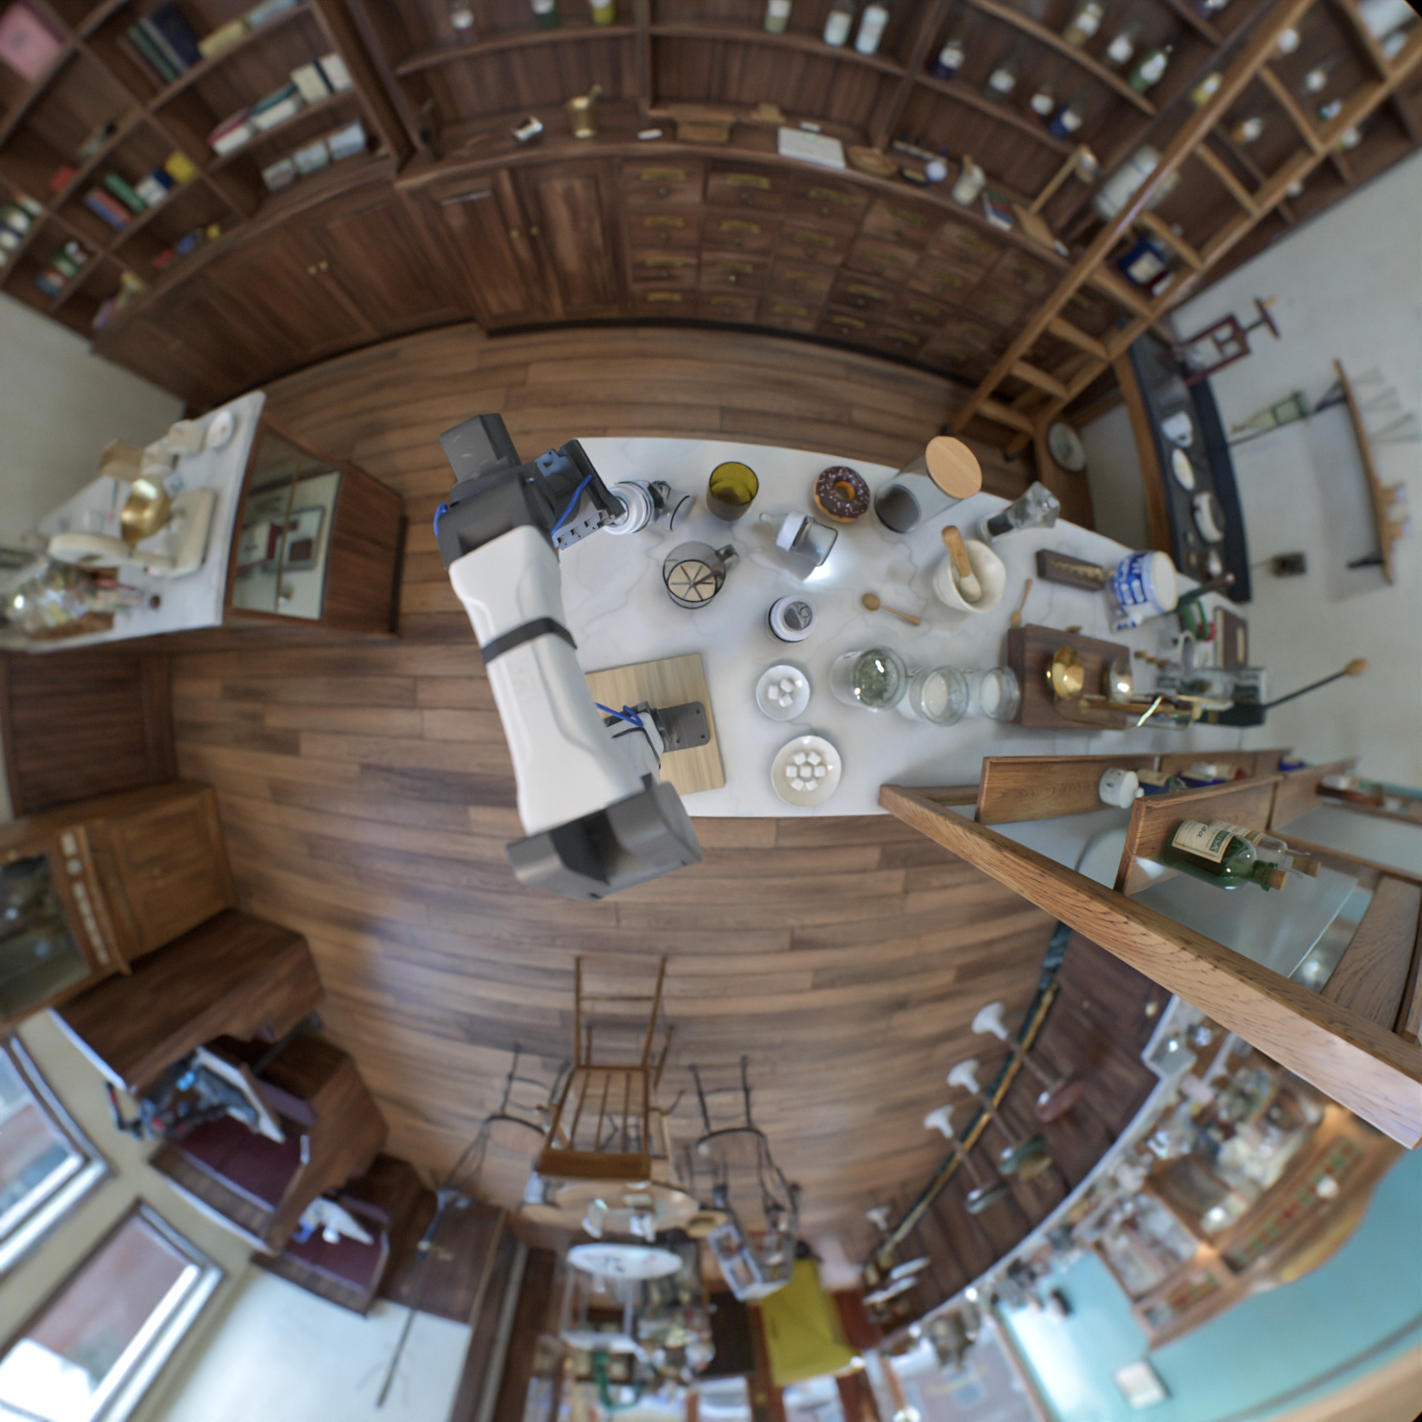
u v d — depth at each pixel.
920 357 1.390
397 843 1.565
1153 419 0.747
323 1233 1.006
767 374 1.481
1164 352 0.712
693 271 1.077
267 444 1.323
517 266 0.977
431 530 1.461
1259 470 0.574
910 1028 1.819
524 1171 1.806
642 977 1.682
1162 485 0.794
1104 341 0.828
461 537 0.234
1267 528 0.605
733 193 0.722
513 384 1.419
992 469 1.573
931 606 0.676
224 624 0.991
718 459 0.633
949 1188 1.857
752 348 1.465
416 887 1.587
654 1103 1.140
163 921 0.985
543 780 0.209
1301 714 0.552
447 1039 1.669
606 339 1.423
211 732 1.441
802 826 1.658
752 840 1.650
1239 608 0.752
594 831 0.267
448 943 1.619
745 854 1.654
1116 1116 0.986
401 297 1.049
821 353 1.481
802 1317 1.343
